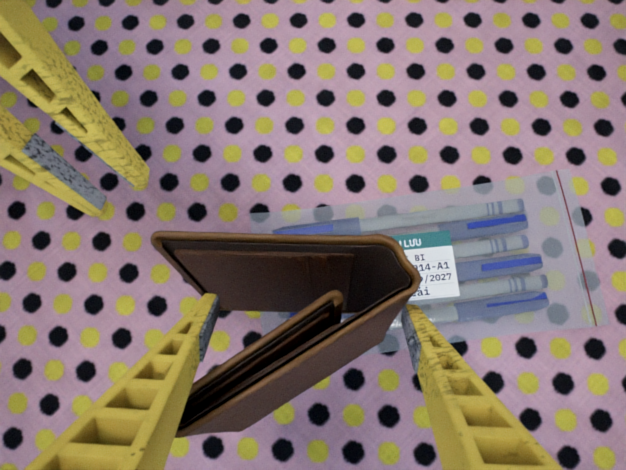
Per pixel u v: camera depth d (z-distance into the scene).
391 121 0.338
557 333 0.302
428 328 0.164
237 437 0.296
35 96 0.139
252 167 0.335
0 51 0.134
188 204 0.331
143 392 0.125
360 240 0.170
